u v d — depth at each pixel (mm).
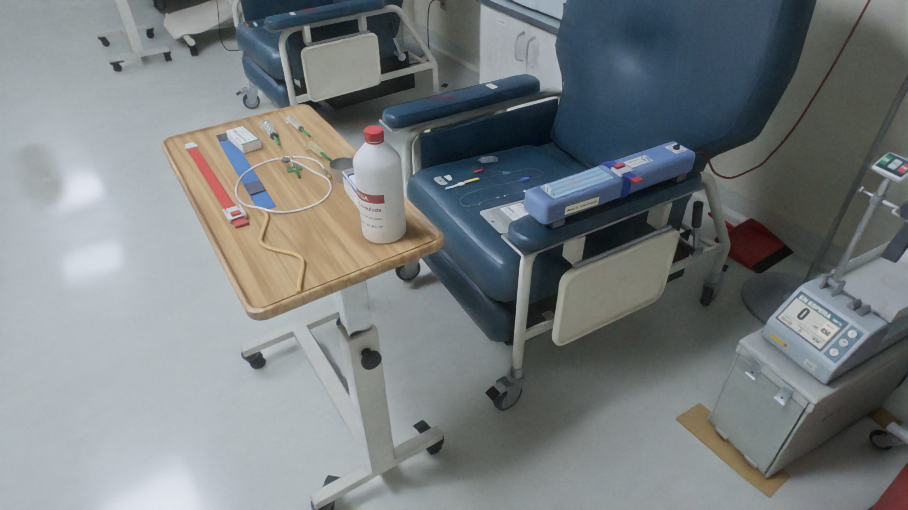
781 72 1433
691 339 1999
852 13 1913
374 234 1119
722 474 1608
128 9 3749
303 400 1813
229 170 1359
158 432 1727
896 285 1473
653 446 1677
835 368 1350
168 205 2668
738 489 1573
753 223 2470
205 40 4410
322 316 1953
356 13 2737
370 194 1060
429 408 1786
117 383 1871
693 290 2192
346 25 2827
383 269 1088
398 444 1689
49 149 3093
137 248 2420
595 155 1908
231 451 1676
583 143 1945
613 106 1804
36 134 3229
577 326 1586
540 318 1825
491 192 1762
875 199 1249
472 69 3912
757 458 1589
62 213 2625
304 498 1563
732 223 2523
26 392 1846
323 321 1955
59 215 2613
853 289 1467
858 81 1968
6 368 1924
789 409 1437
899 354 1476
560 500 1553
